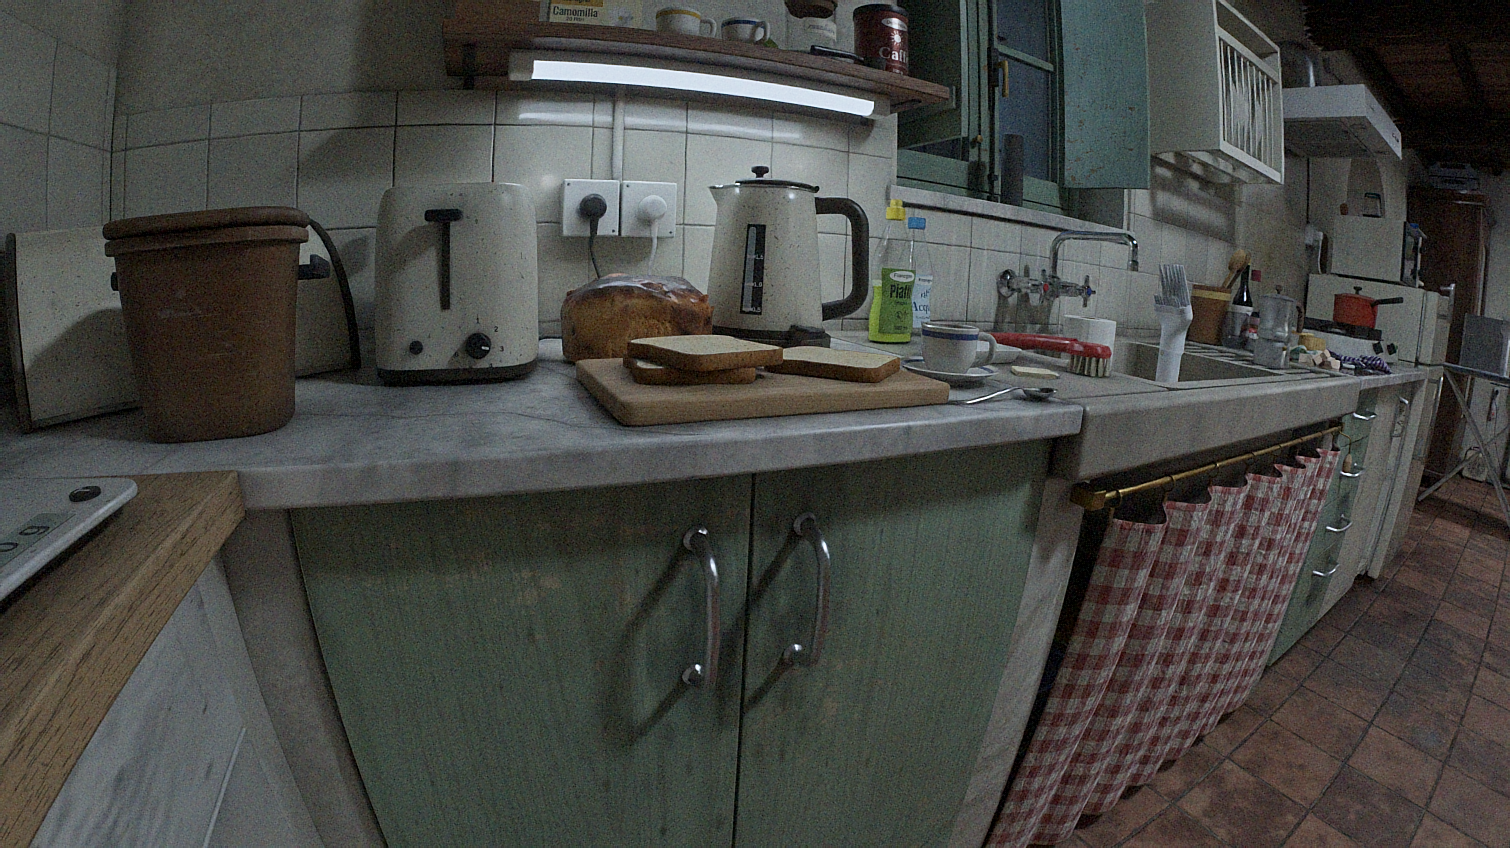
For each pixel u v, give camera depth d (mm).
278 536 382
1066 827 881
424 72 816
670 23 787
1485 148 1884
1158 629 762
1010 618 664
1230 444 746
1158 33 1252
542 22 689
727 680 534
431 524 414
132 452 331
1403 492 1576
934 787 698
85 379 393
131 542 215
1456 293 2418
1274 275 1816
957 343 648
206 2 649
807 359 585
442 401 516
